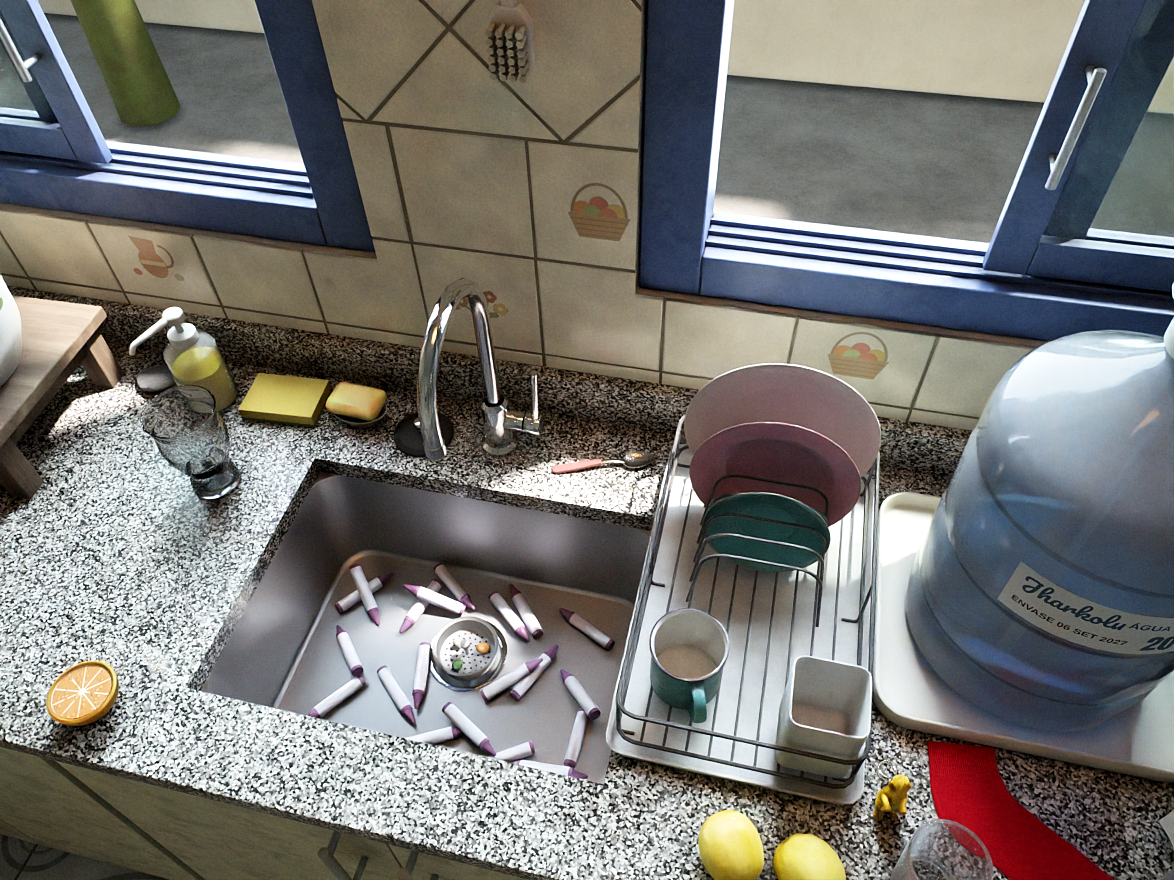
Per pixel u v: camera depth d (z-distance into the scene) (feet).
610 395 4.006
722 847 2.756
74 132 3.848
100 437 4.181
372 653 4.146
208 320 4.322
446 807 3.040
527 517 4.022
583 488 3.907
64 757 3.210
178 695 3.333
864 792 3.034
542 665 4.028
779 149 10.915
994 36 10.839
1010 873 2.851
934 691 3.246
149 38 11.126
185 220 3.964
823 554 3.304
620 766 3.114
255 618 3.770
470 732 3.793
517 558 4.267
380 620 4.256
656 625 3.080
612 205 3.316
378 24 2.992
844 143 10.960
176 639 3.484
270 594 3.861
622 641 4.149
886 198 10.202
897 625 3.422
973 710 3.196
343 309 4.087
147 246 4.078
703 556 3.651
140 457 4.094
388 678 4.002
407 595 4.341
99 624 3.537
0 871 5.697
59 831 4.933
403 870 3.168
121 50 10.856
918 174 10.490
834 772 2.933
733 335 3.653
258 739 3.214
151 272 4.207
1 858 5.748
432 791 3.077
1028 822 2.948
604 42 2.856
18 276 4.472
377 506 4.237
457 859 2.992
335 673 4.086
